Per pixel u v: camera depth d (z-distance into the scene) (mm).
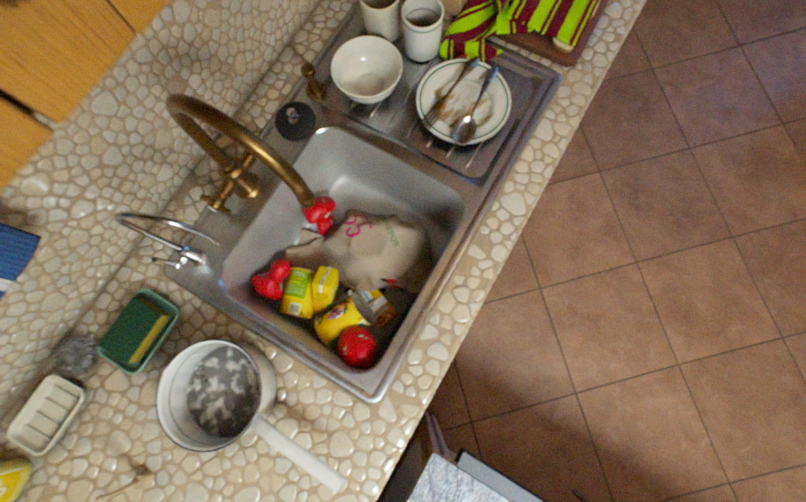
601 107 1819
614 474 1470
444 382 1558
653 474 1468
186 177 796
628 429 1504
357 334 771
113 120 603
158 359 716
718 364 1551
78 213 629
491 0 857
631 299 1616
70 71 210
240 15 715
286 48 865
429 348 710
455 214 845
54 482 674
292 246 944
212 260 753
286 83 844
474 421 1524
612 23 860
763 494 1448
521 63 838
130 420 694
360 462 670
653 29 1909
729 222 1681
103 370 714
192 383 700
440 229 947
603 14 867
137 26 229
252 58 793
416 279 866
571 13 830
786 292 1610
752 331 1577
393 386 697
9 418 700
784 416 1505
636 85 1842
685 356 1560
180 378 671
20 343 656
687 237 1670
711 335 1577
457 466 766
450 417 1527
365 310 831
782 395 1522
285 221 875
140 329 687
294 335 743
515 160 787
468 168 792
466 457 769
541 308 1616
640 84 1842
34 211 569
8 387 679
